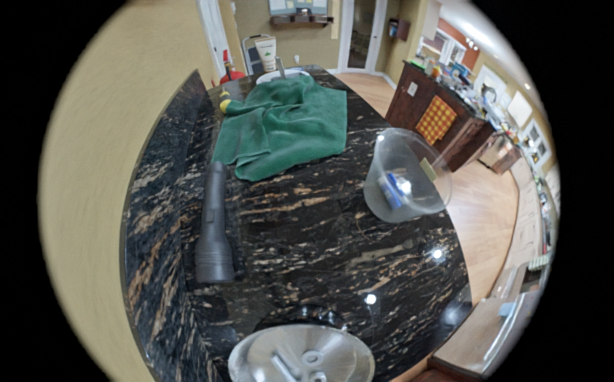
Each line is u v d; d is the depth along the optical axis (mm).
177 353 65
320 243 174
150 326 59
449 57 1603
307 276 158
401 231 173
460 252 146
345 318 134
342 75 2290
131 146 113
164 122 173
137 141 125
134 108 107
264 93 272
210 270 123
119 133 86
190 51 264
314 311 140
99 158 57
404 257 158
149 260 104
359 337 120
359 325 128
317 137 242
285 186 208
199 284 152
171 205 176
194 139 268
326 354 106
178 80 230
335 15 1174
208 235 143
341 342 112
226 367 99
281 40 1552
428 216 178
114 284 51
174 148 205
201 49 356
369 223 181
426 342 95
